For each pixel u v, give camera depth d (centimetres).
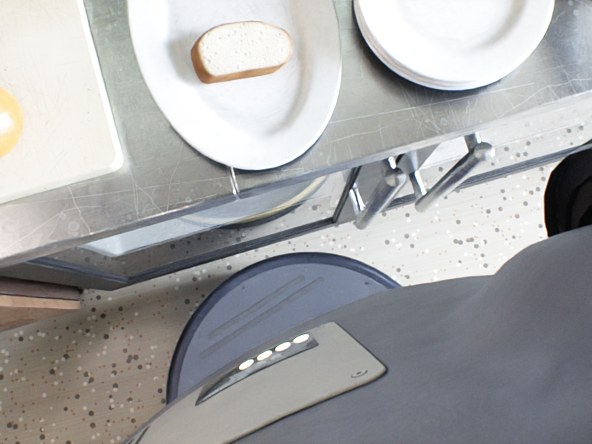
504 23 58.3
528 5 58.0
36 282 114.2
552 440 10.2
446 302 24.1
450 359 16.3
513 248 148.8
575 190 20.4
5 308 101.9
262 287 120.8
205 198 58.5
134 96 59.9
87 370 143.7
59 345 144.5
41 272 90.6
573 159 19.9
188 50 59.6
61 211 58.2
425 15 58.4
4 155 57.1
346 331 24.6
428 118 59.9
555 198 22.3
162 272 130.8
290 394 18.1
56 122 57.6
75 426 141.9
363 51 60.8
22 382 143.2
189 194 58.6
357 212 97.9
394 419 13.5
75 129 57.5
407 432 12.5
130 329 145.2
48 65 58.4
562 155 135.4
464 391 13.6
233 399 20.5
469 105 60.1
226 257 136.0
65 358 144.1
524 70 60.7
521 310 16.2
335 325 26.3
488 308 17.8
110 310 145.8
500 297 17.5
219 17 60.1
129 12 59.2
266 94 59.1
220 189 58.7
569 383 12.2
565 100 60.6
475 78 56.7
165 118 58.0
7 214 58.1
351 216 129.5
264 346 31.0
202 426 19.2
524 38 57.4
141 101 59.8
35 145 57.3
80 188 58.5
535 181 151.3
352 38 61.0
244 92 59.1
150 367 144.0
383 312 26.3
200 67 58.1
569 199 21.6
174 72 58.8
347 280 121.2
